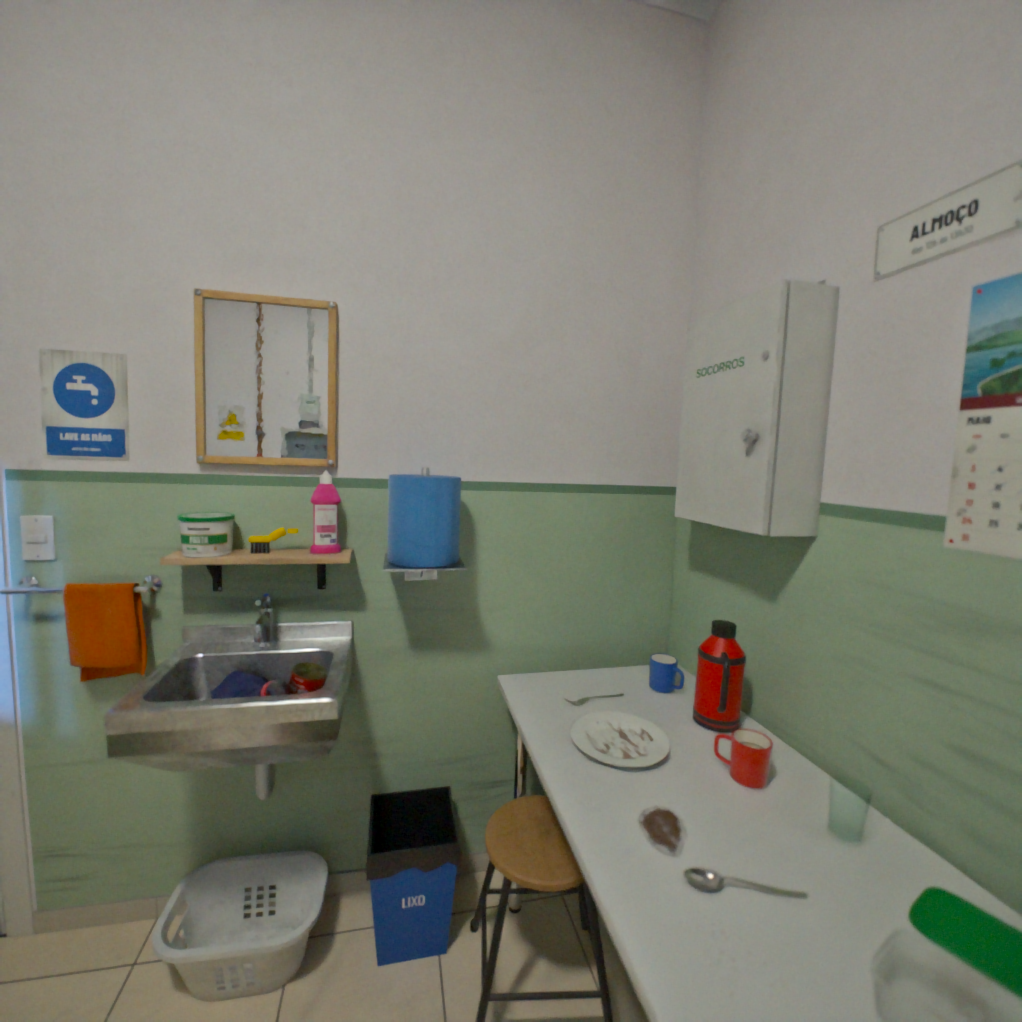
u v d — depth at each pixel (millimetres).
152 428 1298
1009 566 761
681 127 1550
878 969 632
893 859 820
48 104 1174
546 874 1113
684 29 1520
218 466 1344
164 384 1294
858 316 1025
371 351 1406
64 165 1194
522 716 1257
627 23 1478
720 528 1458
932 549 875
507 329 1488
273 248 1321
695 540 1579
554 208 1484
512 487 1541
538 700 1345
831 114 1089
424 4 1344
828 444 1095
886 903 733
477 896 1548
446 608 1531
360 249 1372
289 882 1427
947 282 854
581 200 1500
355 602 1465
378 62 1333
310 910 1387
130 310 1259
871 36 992
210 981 1184
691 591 1596
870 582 991
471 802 1616
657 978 616
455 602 1536
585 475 1593
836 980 617
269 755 1152
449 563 1319
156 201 1248
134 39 1200
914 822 892
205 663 1291
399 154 1370
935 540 870
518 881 1106
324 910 1475
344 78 1318
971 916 704
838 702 1057
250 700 1061
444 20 1360
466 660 1563
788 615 1199
